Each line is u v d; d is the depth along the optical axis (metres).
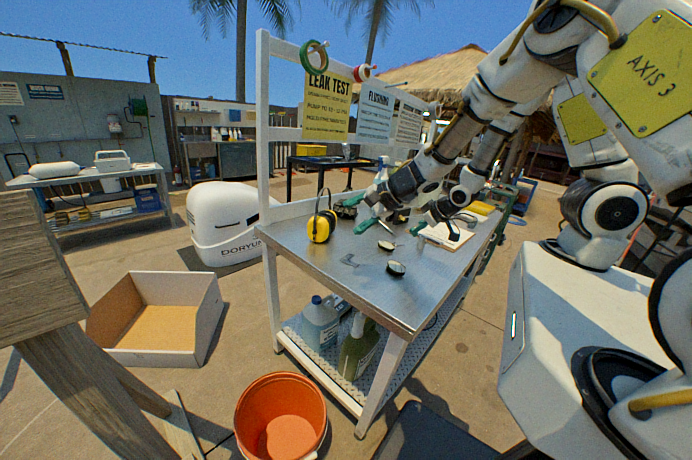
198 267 1.821
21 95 2.136
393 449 0.649
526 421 0.168
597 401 0.127
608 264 0.310
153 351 0.949
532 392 0.168
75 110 2.618
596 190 0.296
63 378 0.228
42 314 0.193
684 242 2.992
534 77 0.197
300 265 0.692
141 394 0.568
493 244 1.992
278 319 1.087
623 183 0.274
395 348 0.537
